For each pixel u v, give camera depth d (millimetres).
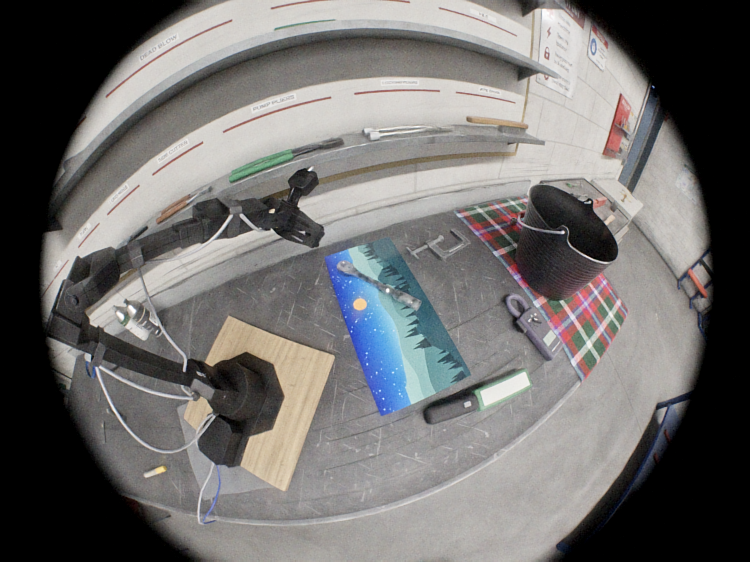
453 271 620
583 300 514
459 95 438
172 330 535
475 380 433
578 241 539
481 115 502
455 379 438
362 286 604
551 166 800
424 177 660
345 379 458
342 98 381
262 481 298
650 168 1367
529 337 469
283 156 372
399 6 208
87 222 207
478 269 619
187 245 210
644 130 1042
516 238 692
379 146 394
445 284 595
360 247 694
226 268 610
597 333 438
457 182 719
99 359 93
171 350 490
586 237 502
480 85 418
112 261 109
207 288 627
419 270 629
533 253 492
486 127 519
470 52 328
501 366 443
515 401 387
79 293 64
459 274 612
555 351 411
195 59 163
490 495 732
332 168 514
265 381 429
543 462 777
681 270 1175
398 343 501
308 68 298
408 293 582
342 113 411
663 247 1576
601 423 780
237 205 261
